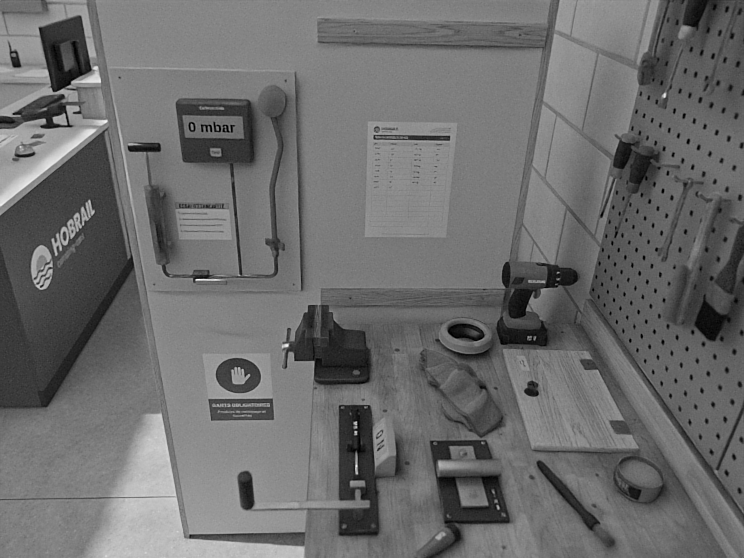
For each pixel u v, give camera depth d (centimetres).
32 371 254.2
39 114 308.8
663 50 125.9
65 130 310.2
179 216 148.2
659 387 127.2
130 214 149.3
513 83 137.8
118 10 126.9
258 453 190.3
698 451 115.7
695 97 114.6
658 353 127.6
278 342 169.9
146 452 242.2
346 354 144.0
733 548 103.1
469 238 156.6
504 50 134.2
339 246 156.1
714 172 108.8
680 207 113.9
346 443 124.3
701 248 107.7
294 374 175.7
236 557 202.4
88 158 305.4
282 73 132.9
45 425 253.9
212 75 132.4
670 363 123.0
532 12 130.6
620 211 144.8
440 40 131.4
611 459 124.1
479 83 137.4
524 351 153.6
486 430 129.6
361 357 144.6
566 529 108.9
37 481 228.0
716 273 108.2
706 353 111.1
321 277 160.3
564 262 185.6
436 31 130.5
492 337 153.9
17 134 301.9
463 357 153.2
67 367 283.4
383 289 162.0
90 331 309.8
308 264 158.2
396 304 164.1
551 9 130.4
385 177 147.4
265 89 131.3
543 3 129.8
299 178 146.6
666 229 124.6
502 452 124.9
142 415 260.7
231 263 155.2
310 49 132.3
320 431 128.8
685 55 118.0
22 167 260.4
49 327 264.3
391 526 108.4
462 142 144.0
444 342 153.2
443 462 115.5
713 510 108.6
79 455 239.9
